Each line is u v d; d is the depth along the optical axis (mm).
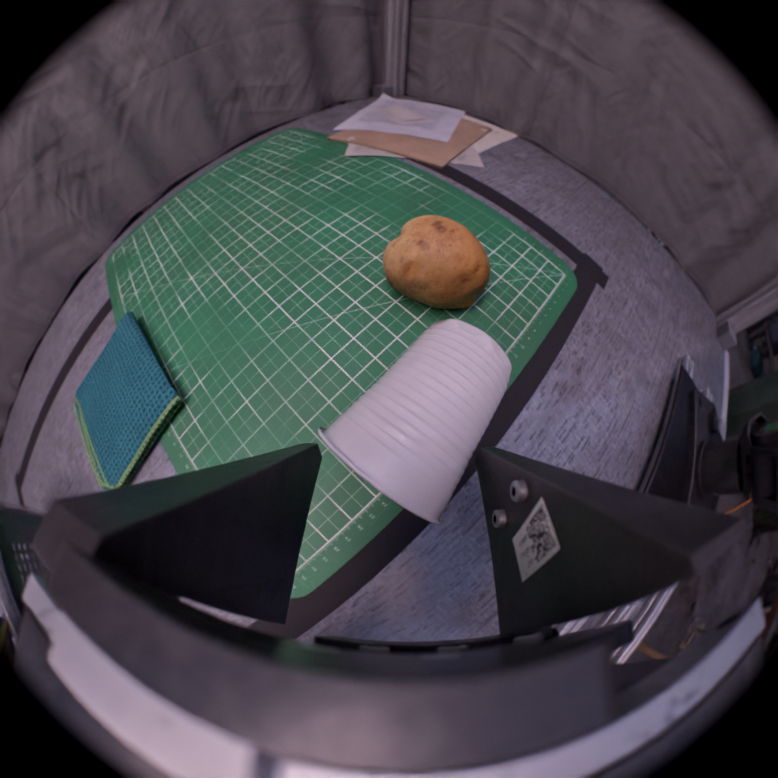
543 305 235
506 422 204
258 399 204
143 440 176
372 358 215
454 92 373
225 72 195
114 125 129
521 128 353
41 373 206
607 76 135
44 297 201
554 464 195
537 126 335
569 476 54
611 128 224
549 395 211
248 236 256
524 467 67
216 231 261
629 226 304
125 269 252
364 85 383
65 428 186
